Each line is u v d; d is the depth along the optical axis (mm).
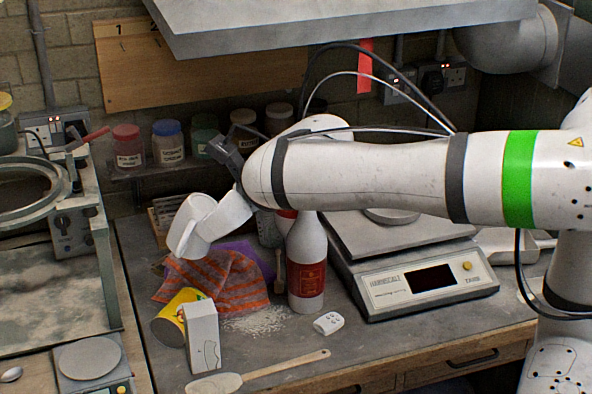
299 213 1397
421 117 1963
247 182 1043
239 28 1086
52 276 1568
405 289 1493
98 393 1275
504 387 2127
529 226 894
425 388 1996
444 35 1827
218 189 1863
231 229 1206
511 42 1539
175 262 1590
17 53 1528
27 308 1479
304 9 1115
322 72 1793
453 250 1570
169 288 1554
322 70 1790
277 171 1017
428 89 1835
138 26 1564
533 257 1614
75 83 1601
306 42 1134
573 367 1084
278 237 1686
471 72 1944
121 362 1334
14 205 1698
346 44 999
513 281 1595
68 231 1576
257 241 1720
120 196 1779
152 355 1397
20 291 1525
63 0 1506
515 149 873
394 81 1822
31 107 1595
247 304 1492
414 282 1505
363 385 1479
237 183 1260
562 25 1554
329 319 1465
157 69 1627
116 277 1601
